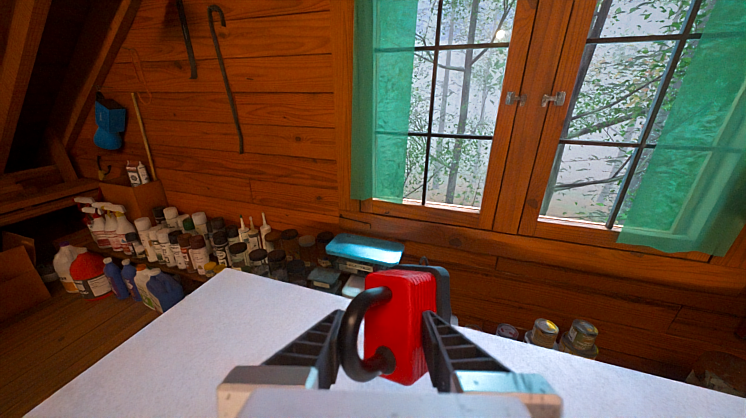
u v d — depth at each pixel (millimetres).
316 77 1095
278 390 73
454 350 108
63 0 1194
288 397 70
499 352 448
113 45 1332
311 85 1114
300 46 1069
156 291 1286
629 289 1002
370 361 131
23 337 1312
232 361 434
